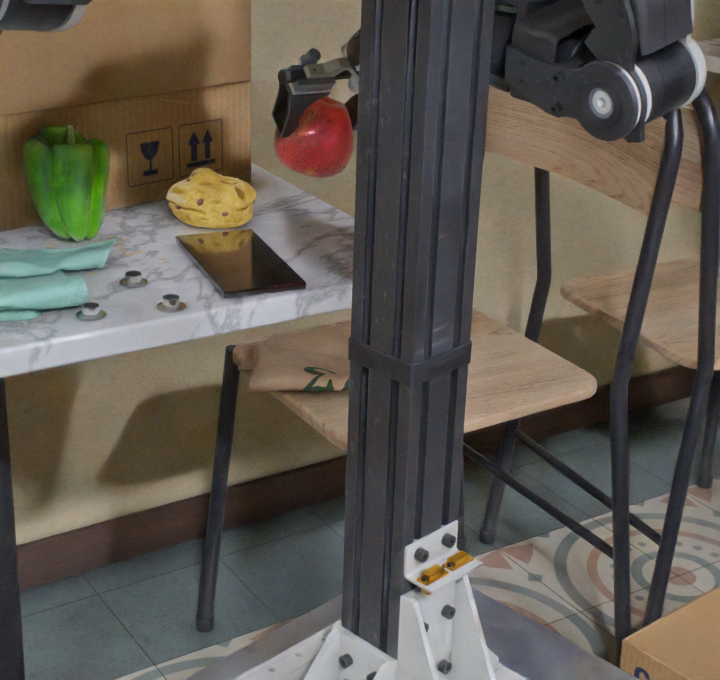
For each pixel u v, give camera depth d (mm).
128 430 2079
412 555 998
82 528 2090
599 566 2178
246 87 1454
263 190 1475
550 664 1160
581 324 2538
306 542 2213
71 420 2019
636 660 1617
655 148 1633
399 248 919
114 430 2065
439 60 857
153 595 2064
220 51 1413
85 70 1319
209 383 2129
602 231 2481
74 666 1904
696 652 1752
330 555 2179
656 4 952
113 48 1331
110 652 1934
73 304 1135
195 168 1444
